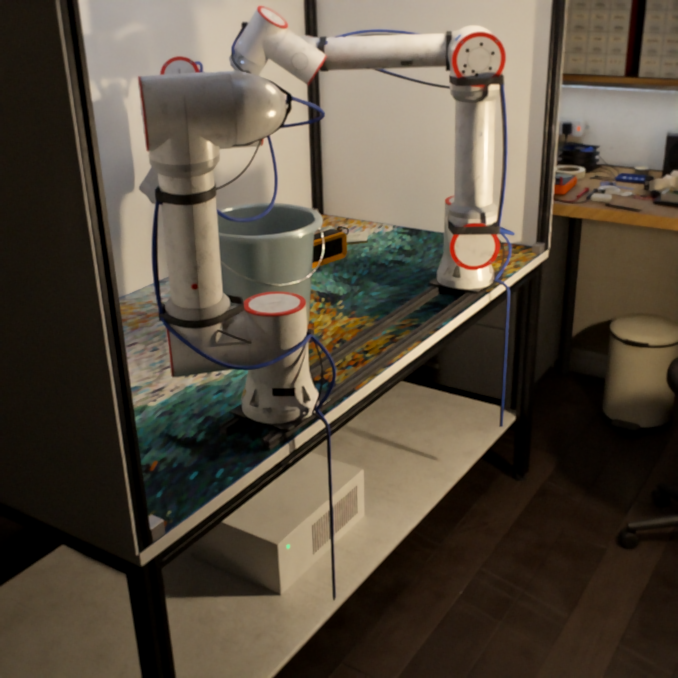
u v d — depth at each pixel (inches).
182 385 73.25
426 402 115.72
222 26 97.21
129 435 50.32
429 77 103.92
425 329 80.78
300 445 66.42
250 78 54.85
